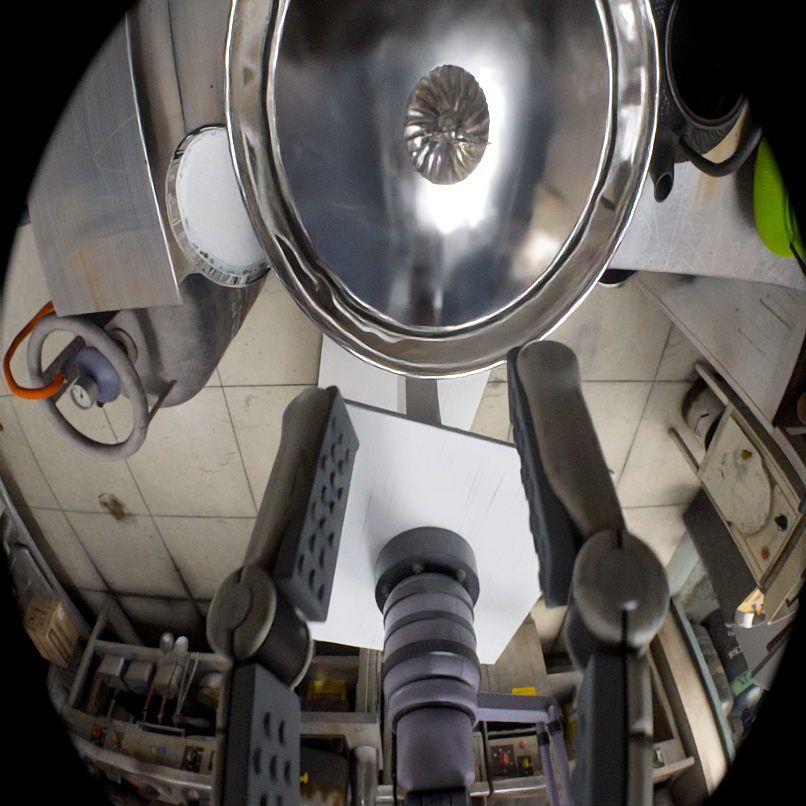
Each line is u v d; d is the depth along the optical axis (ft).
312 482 0.221
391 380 4.644
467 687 1.752
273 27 0.480
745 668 6.756
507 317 0.700
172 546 6.230
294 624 0.201
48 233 0.904
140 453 5.200
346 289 0.661
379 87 0.494
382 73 0.486
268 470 5.391
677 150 0.923
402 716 1.746
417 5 0.448
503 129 0.520
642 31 0.450
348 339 0.675
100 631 6.443
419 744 1.599
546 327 0.666
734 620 4.974
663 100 0.839
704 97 0.984
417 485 2.008
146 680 6.117
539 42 0.471
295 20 0.467
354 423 1.798
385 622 2.098
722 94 0.946
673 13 0.714
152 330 2.172
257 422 4.970
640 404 4.952
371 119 0.514
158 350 2.238
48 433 4.990
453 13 0.452
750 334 2.196
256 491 5.593
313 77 0.496
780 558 3.257
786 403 1.917
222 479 5.464
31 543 5.509
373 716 4.135
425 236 0.598
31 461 5.264
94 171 0.844
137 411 1.899
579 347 4.514
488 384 4.754
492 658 2.979
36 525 6.048
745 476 3.763
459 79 0.477
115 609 7.321
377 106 0.505
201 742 5.305
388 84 0.492
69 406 4.765
